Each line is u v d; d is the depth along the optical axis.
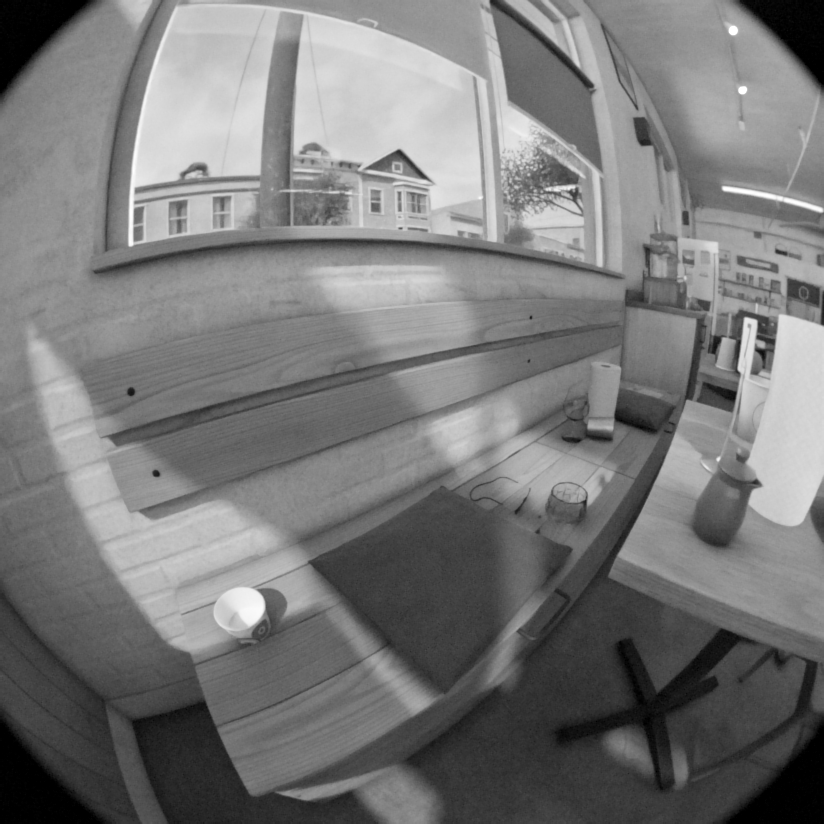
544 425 1.209
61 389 0.309
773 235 3.655
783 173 1.760
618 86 1.309
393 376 0.703
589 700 0.572
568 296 1.182
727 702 0.354
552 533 0.668
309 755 0.251
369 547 0.578
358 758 0.334
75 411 0.333
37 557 0.277
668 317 1.521
